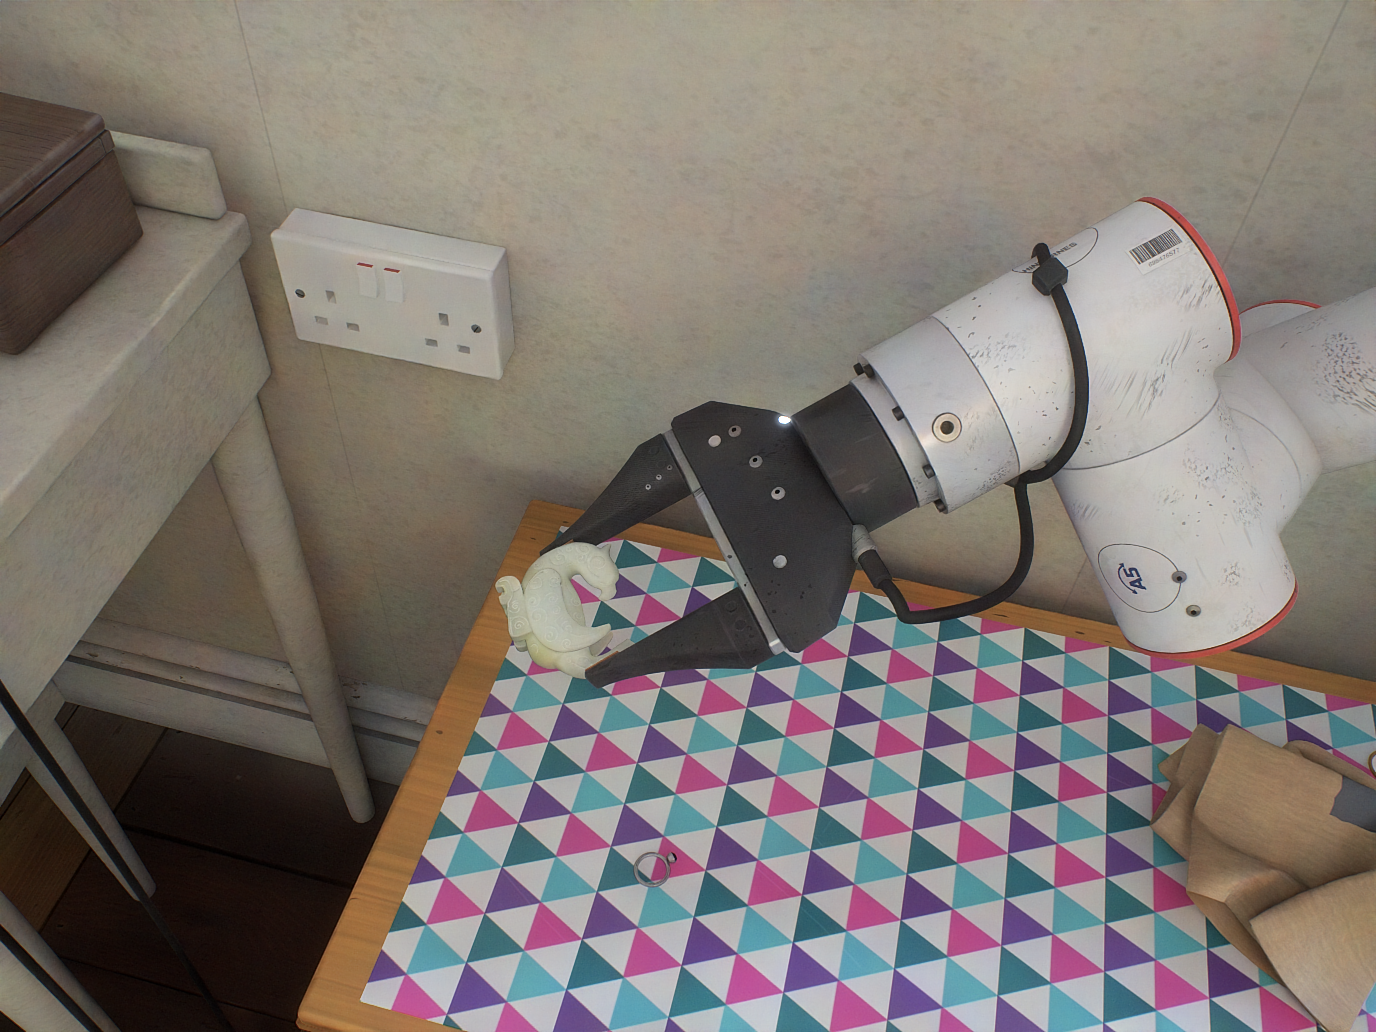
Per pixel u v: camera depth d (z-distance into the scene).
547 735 0.724
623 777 0.707
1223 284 0.473
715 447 0.533
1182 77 0.574
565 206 0.717
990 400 0.478
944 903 0.665
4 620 0.625
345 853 1.262
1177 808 0.683
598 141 0.679
